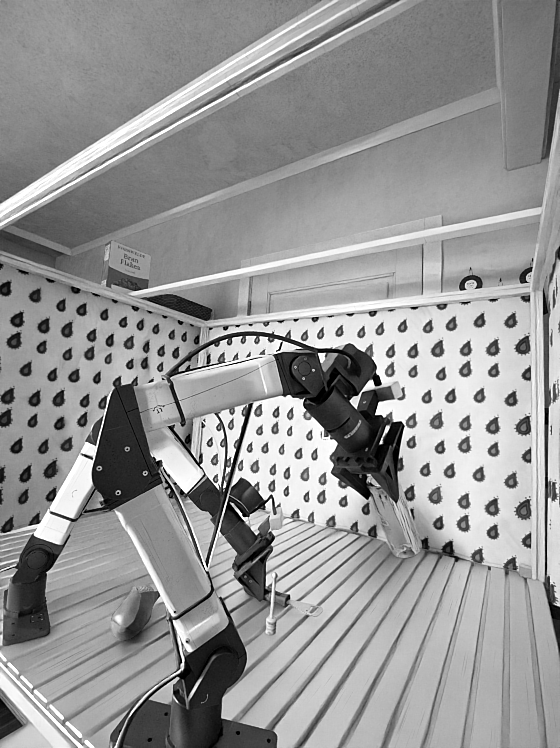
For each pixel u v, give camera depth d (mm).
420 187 1545
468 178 1441
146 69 1413
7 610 661
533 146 1231
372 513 1271
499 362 1109
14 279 1118
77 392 1282
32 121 1711
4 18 1237
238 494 824
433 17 1165
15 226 2791
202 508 780
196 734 410
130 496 391
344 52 1302
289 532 1260
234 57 425
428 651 645
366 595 841
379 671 594
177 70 1411
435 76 1371
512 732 478
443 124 1520
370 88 1442
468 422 1142
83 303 1305
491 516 1070
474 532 1091
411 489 1209
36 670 541
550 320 969
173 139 1787
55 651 587
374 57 1313
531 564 996
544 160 1302
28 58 1386
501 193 1369
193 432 1723
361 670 588
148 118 517
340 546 1152
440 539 1152
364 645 661
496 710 516
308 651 629
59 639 626
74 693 503
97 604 735
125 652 597
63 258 3282
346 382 528
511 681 577
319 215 1812
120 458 390
